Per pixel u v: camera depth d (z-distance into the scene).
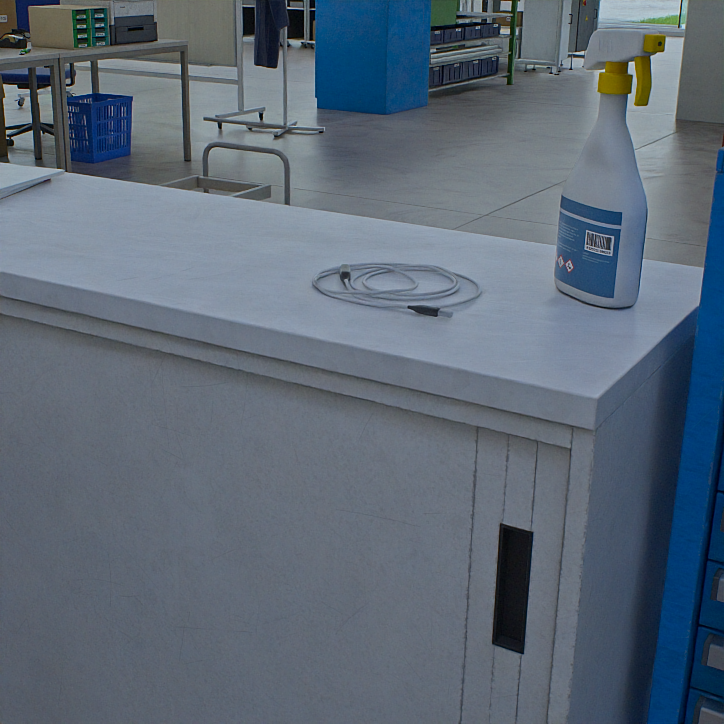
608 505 1.018
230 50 8.747
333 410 1.081
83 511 1.306
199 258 1.309
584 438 0.948
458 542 1.051
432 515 1.057
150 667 1.325
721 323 1.035
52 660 1.417
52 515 1.336
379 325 1.092
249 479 1.161
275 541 1.167
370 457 1.074
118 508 1.274
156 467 1.225
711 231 1.015
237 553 1.200
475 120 9.326
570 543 0.984
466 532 1.043
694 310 1.162
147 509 1.251
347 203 6.275
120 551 1.293
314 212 1.541
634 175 1.121
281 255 1.328
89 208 1.540
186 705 1.312
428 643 1.103
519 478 0.998
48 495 1.330
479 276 1.259
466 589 1.062
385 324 1.095
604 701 1.147
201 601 1.249
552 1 12.573
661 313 1.144
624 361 1.009
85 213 1.512
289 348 1.073
